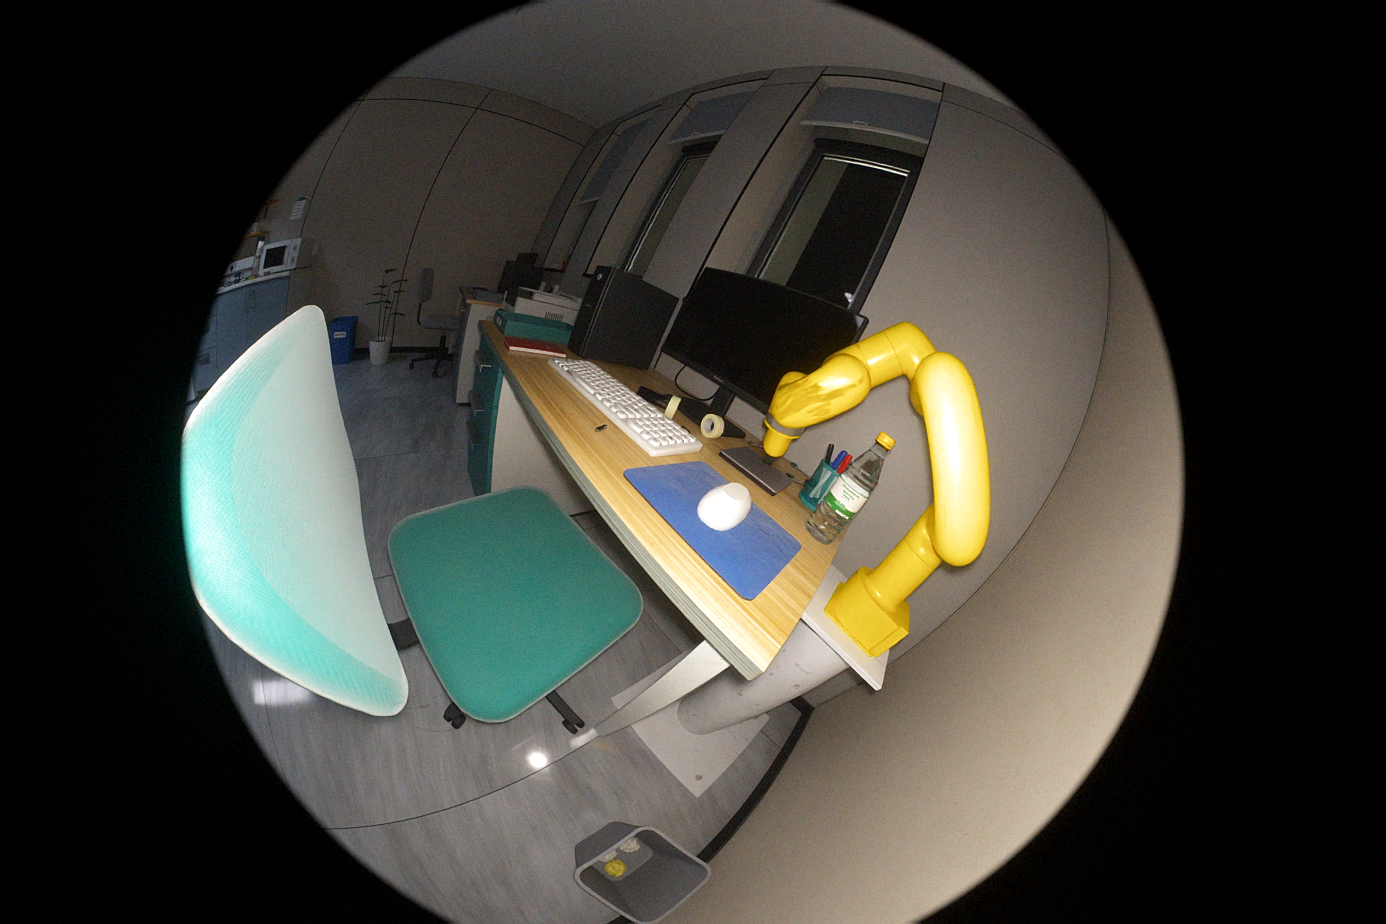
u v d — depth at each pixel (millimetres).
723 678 604
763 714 785
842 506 417
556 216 1720
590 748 525
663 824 375
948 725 240
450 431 1308
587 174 1433
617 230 1341
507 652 333
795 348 581
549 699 539
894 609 357
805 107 429
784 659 456
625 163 1111
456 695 237
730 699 543
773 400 433
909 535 356
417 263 1318
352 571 132
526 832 231
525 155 1200
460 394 1496
